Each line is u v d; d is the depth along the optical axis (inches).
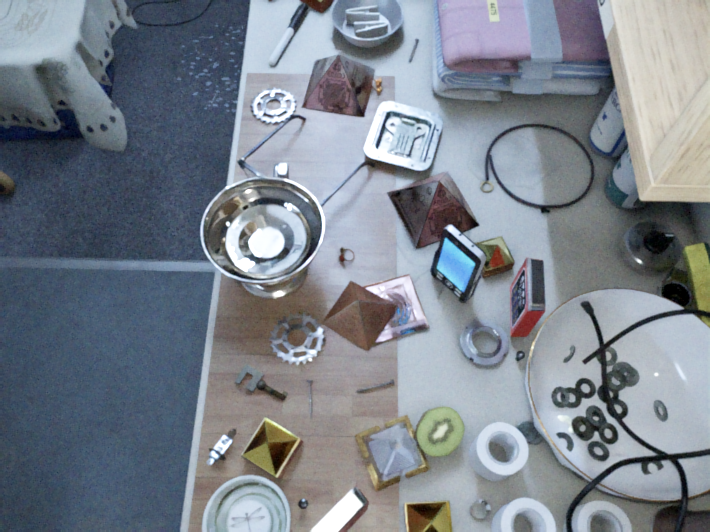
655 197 13.04
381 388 30.61
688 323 28.72
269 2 42.44
